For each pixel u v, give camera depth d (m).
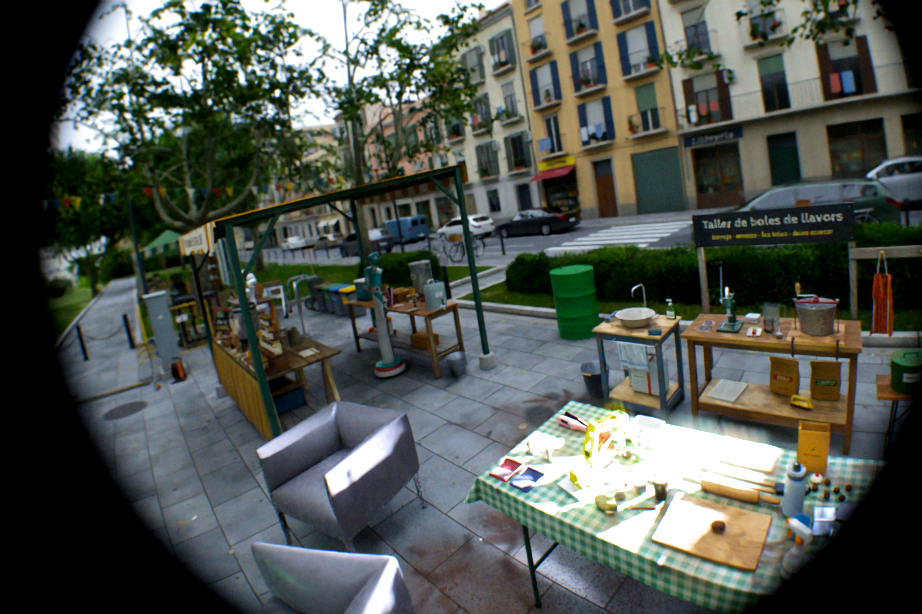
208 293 7.798
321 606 1.281
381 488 2.247
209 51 9.016
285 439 2.390
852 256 2.397
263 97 9.214
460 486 2.758
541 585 1.858
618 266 6.130
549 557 2.032
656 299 5.892
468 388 4.325
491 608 1.759
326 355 3.609
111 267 46.933
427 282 4.755
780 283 4.634
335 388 3.789
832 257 4.169
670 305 3.309
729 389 2.936
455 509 2.528
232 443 3.702
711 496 1.420
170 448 3.640
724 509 1.322
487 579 1.943
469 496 1.803
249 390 3.472
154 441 3.793
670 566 1.156
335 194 3.564
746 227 2.864
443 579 1.974
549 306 6.582
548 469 1.784
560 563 1.979
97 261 45.823
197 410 4.563
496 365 4.820
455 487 2.754
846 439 2.201
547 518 1.518
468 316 7.136
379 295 4.834
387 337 5.011
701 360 4.035
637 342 3.150
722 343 2.728
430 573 2.024
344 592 1.291
